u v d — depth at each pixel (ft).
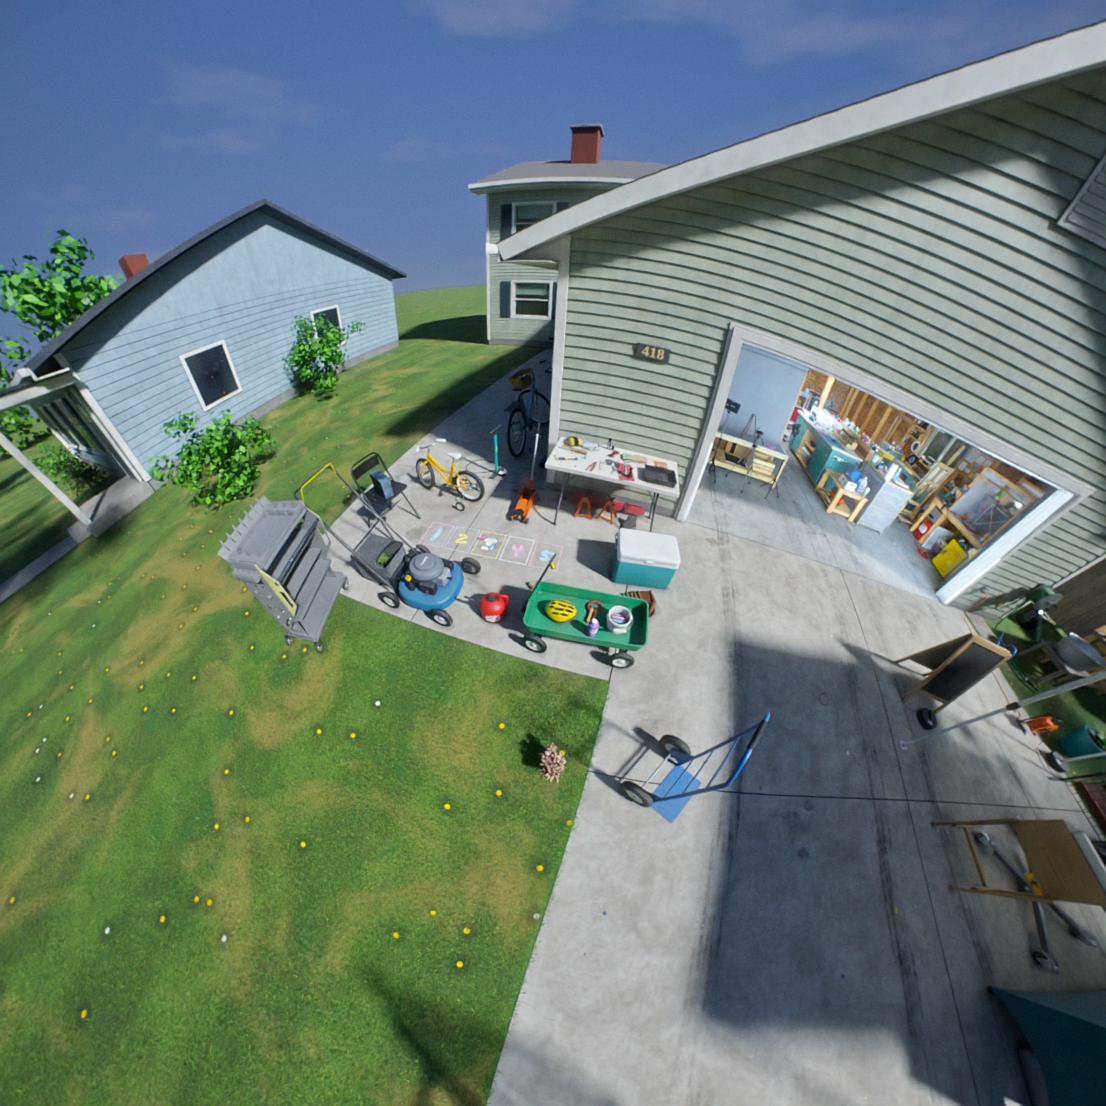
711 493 13.473
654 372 8.620
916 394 5.454
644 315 7.452
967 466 10.424
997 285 2.948
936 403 5.259
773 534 11.829
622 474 9.491
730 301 6.295
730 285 5.991
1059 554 5.327
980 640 4.598
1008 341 3.415
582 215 5.209
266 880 3.713
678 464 10.500
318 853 4.363
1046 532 5.265
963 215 2.563
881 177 2.877
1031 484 6.996
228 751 5.394
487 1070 2.113
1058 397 3.348
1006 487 8.086
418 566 8.477
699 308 6.785
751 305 6.144
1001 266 2.708
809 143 2.719
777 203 4.118
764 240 4.828
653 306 7.173
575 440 10.524
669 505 11.772
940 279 3.520
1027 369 3.475
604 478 9.450
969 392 4.605
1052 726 4.117
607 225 5.833
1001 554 6.605
